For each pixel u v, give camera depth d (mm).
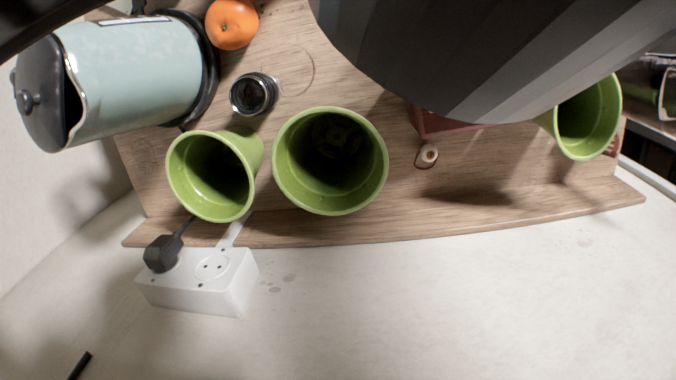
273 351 202
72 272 332
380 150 246
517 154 330
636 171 305
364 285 260
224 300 227
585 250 217
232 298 230
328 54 302
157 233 401
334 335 211
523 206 305
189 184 310
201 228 396
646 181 279
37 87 123
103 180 604
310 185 302
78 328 218
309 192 296
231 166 384
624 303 140
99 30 154
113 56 167
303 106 337
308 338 211
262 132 360
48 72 119
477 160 344
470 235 297
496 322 184
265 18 286
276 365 189
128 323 234
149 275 253
